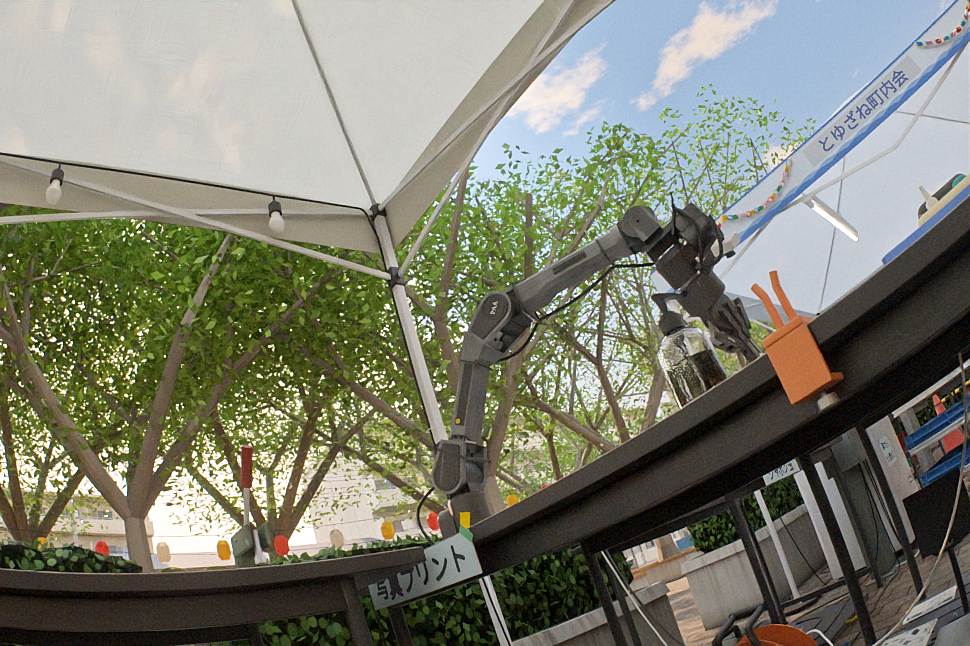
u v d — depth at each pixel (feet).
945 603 2.997
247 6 4.895
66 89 4.259
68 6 3.801
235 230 5.443
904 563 6.361
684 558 28.834
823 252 14.834
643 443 1.721
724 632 3.642
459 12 5.206
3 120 3.996
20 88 3.936
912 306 1.239
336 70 5.713
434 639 5.388
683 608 14.941
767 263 13.031
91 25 4.059
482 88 5.698
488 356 3.339
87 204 4.610
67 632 2.431
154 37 4.523
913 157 12.465
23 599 1.378
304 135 6.013
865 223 14.268
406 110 6.052
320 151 6.220
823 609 6.425
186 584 1.739
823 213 11.455
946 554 5.306
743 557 9.415
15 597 1.359
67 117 4.419
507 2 5.120
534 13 5.185
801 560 10.024
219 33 4.881
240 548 3.290
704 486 3.379
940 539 2.866
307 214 6.224
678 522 6.880
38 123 4.260
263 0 4.954
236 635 3.142
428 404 5.702
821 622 5.778
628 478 1.910
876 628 4.475
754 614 3.569
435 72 5.714
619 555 7.660
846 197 13.850
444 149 5.935
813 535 10.858
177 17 4.544
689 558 28.842
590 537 4.017
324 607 2.132
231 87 5.269
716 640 3.595
